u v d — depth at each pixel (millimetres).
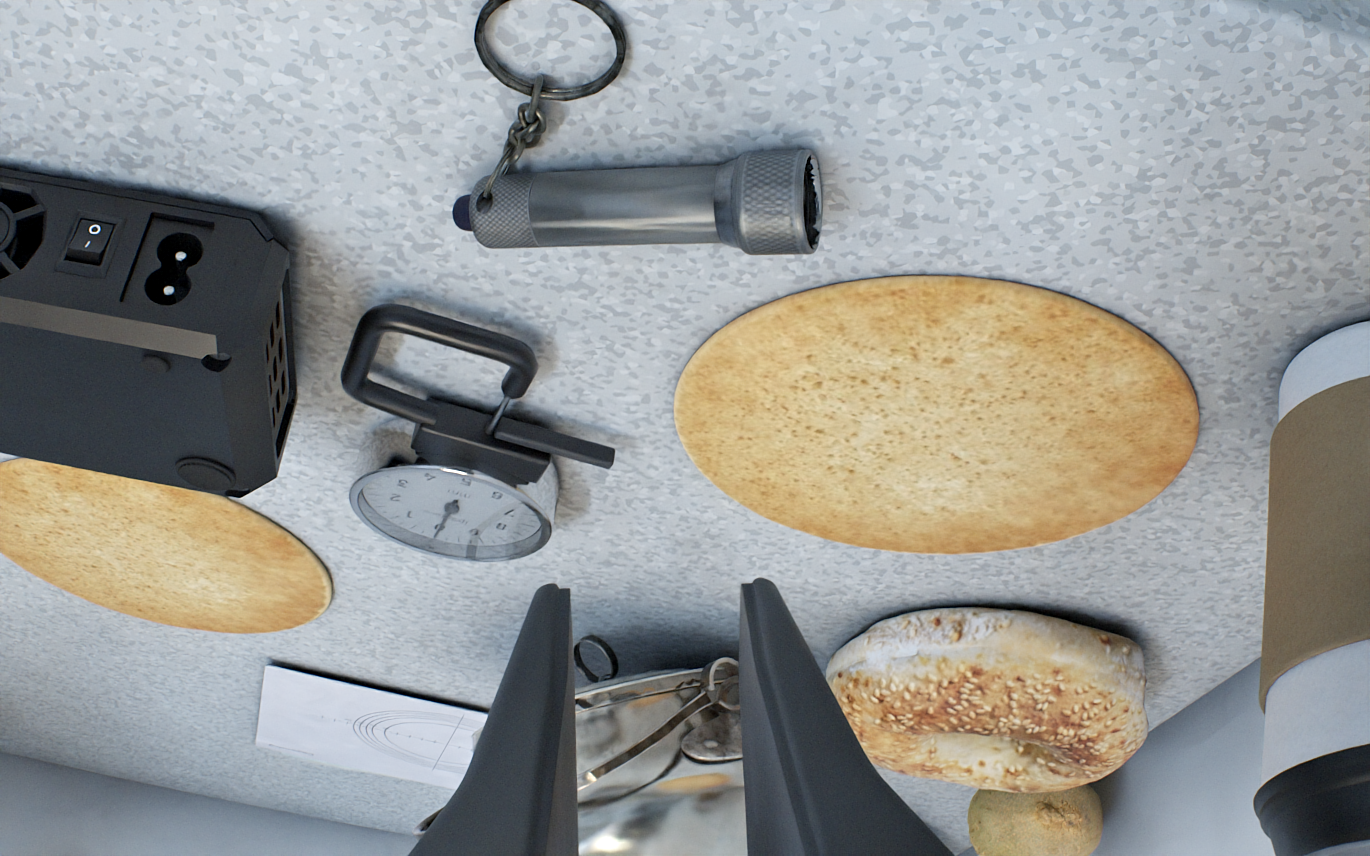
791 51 240
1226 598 401
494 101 258
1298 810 243
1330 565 256
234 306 277
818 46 239
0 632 542
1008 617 410
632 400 342
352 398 335
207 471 315
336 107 263
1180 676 452
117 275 275
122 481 403
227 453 309
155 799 726
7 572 485
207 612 484
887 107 249
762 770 121
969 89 243
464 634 481
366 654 509
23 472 406
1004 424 328
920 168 262
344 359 339
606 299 308
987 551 383
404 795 668
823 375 319
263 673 541
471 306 315
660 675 429
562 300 310
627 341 321
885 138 256
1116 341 296
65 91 265
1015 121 249
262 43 250
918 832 103
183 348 275
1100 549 383
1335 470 266
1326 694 245
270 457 323
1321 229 262
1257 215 262
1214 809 461
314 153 275
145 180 287
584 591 440
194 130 272
